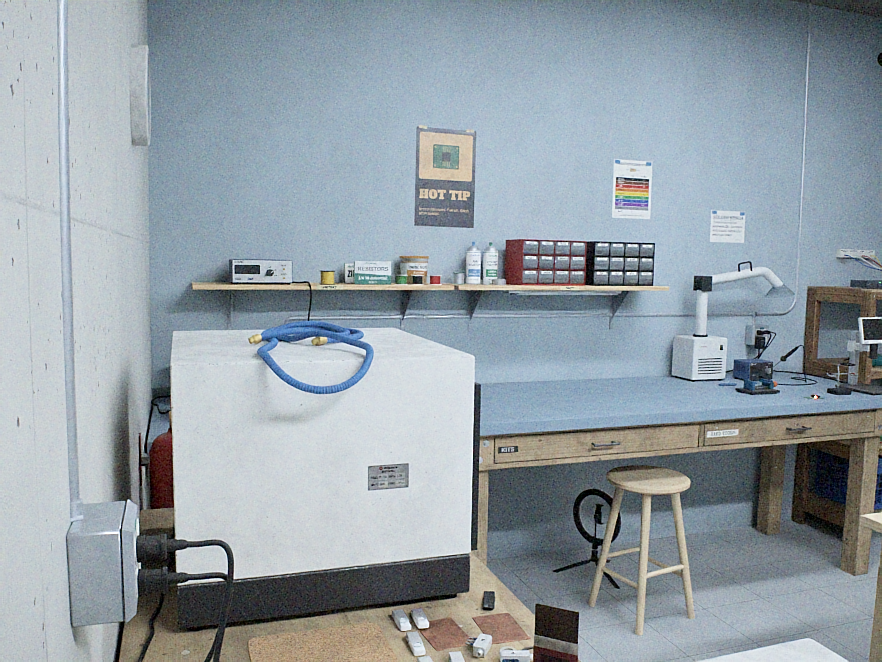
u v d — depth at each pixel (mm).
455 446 1383
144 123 1919
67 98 767
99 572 777
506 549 3676
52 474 698
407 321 3398
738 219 3925
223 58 3035
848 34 4049
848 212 4166
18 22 567
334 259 3264
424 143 3340
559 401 3119
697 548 3820
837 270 4180
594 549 3485
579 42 3534
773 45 3894
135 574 805
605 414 2869
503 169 3474
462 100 3378
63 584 739
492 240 3491
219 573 845
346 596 1344
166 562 1565
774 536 3994
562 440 2847
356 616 1349
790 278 4076
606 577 3398
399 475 1353
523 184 3514
